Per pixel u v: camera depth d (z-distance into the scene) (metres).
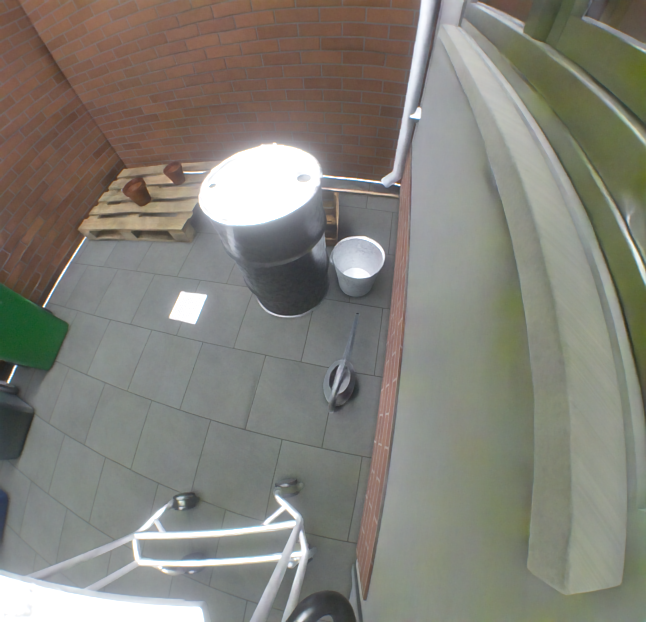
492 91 0.309
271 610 0.827
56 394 1.244
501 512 0.217
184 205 1.656
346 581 0.883
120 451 1.119
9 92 0.859
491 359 0.316
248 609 0.826
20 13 0.663
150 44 1.061
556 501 0.115
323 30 1.000
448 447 0.390
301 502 1.035
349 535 0.969
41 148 1.221
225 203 0.814
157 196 1.730
